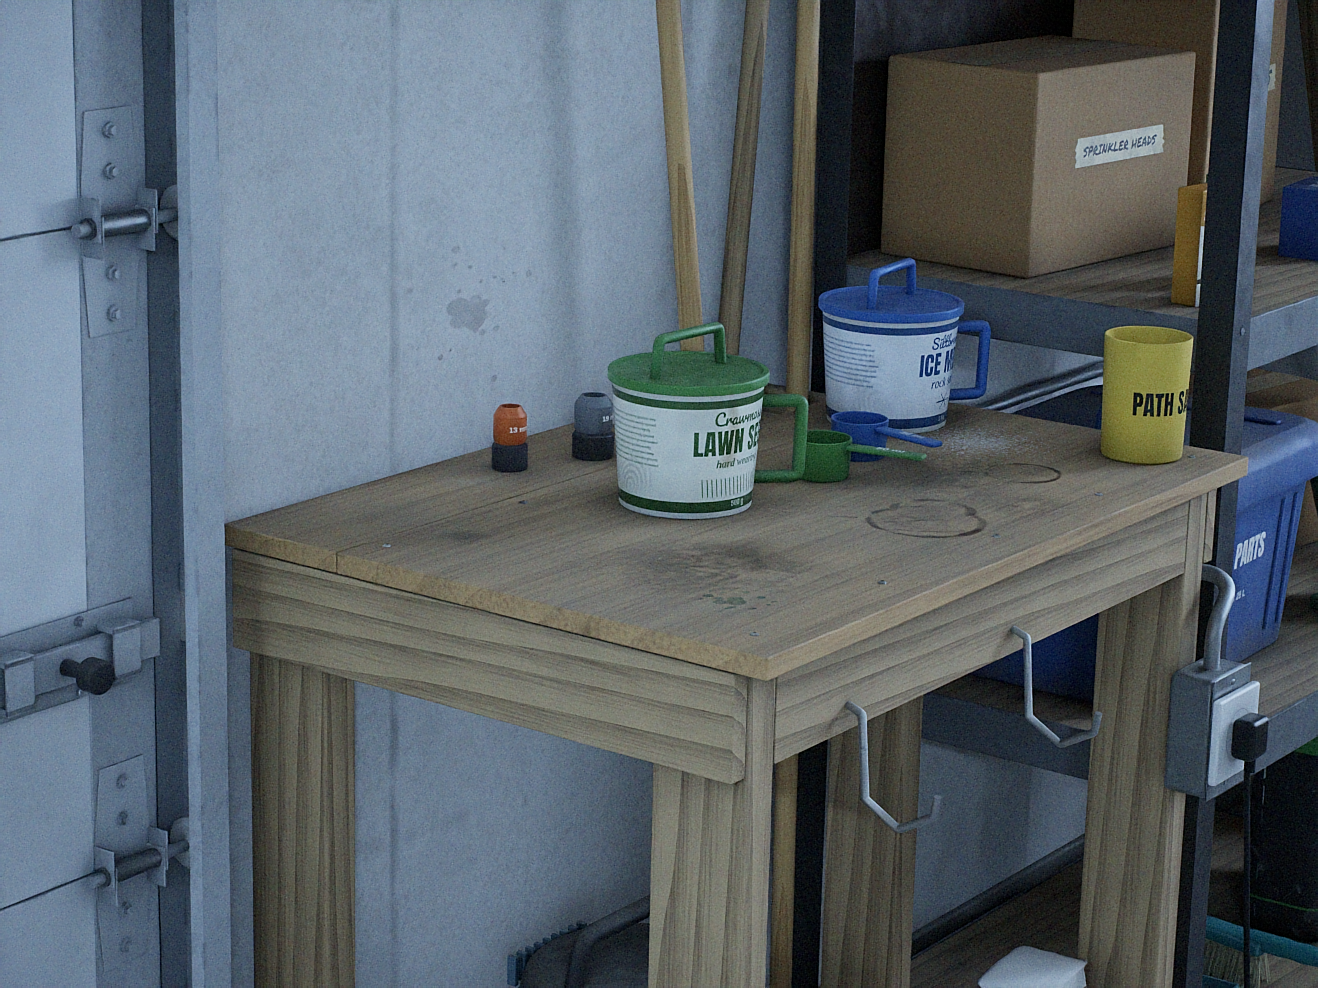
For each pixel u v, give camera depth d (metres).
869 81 3.244
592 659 2.408
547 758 3.096
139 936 2.578
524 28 2.865
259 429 2.670
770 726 2.381
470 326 2.878
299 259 2.673
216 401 2.487
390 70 2.726
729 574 2.512
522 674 2.454
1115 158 3.246
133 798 2.544
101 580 2.470
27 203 2.337
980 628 2.624
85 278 2.395
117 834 2.536
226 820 2.585
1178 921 3.136
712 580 2.495
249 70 2.583
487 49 2.828
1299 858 3.707
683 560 2.548
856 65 3.219
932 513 2.706
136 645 2.483
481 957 3.064
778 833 3.296
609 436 2.857
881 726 3.174
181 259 2.439
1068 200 3.196
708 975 2.427
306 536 2.591
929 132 3.212
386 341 2.785
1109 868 3.044
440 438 2.871
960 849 3.831
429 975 3.001
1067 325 3.077
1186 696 2.933
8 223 2.325
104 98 2.380
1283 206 3.311
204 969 2.596
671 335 2.659
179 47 2.395
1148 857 3.015
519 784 3.065
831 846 3.244
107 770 2.513
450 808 2.982
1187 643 2.961
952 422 3.032
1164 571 2.893
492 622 2.462
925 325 2.947
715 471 2.658
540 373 2.976
